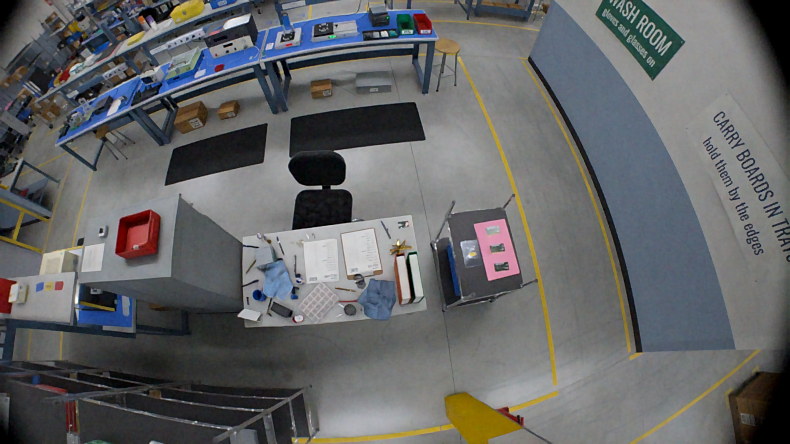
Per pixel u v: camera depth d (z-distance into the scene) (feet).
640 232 7.362
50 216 9.599
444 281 7.913
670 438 5.793
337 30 8.281
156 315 8.079
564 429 6.606
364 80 10.981
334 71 11.828
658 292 6.503
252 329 8.066
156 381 6.644
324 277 6.137
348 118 10.723
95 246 3.863
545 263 8.677
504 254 6.290
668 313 5.992
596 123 8.825
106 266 3.724
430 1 14.500
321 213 7.689
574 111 10.015
